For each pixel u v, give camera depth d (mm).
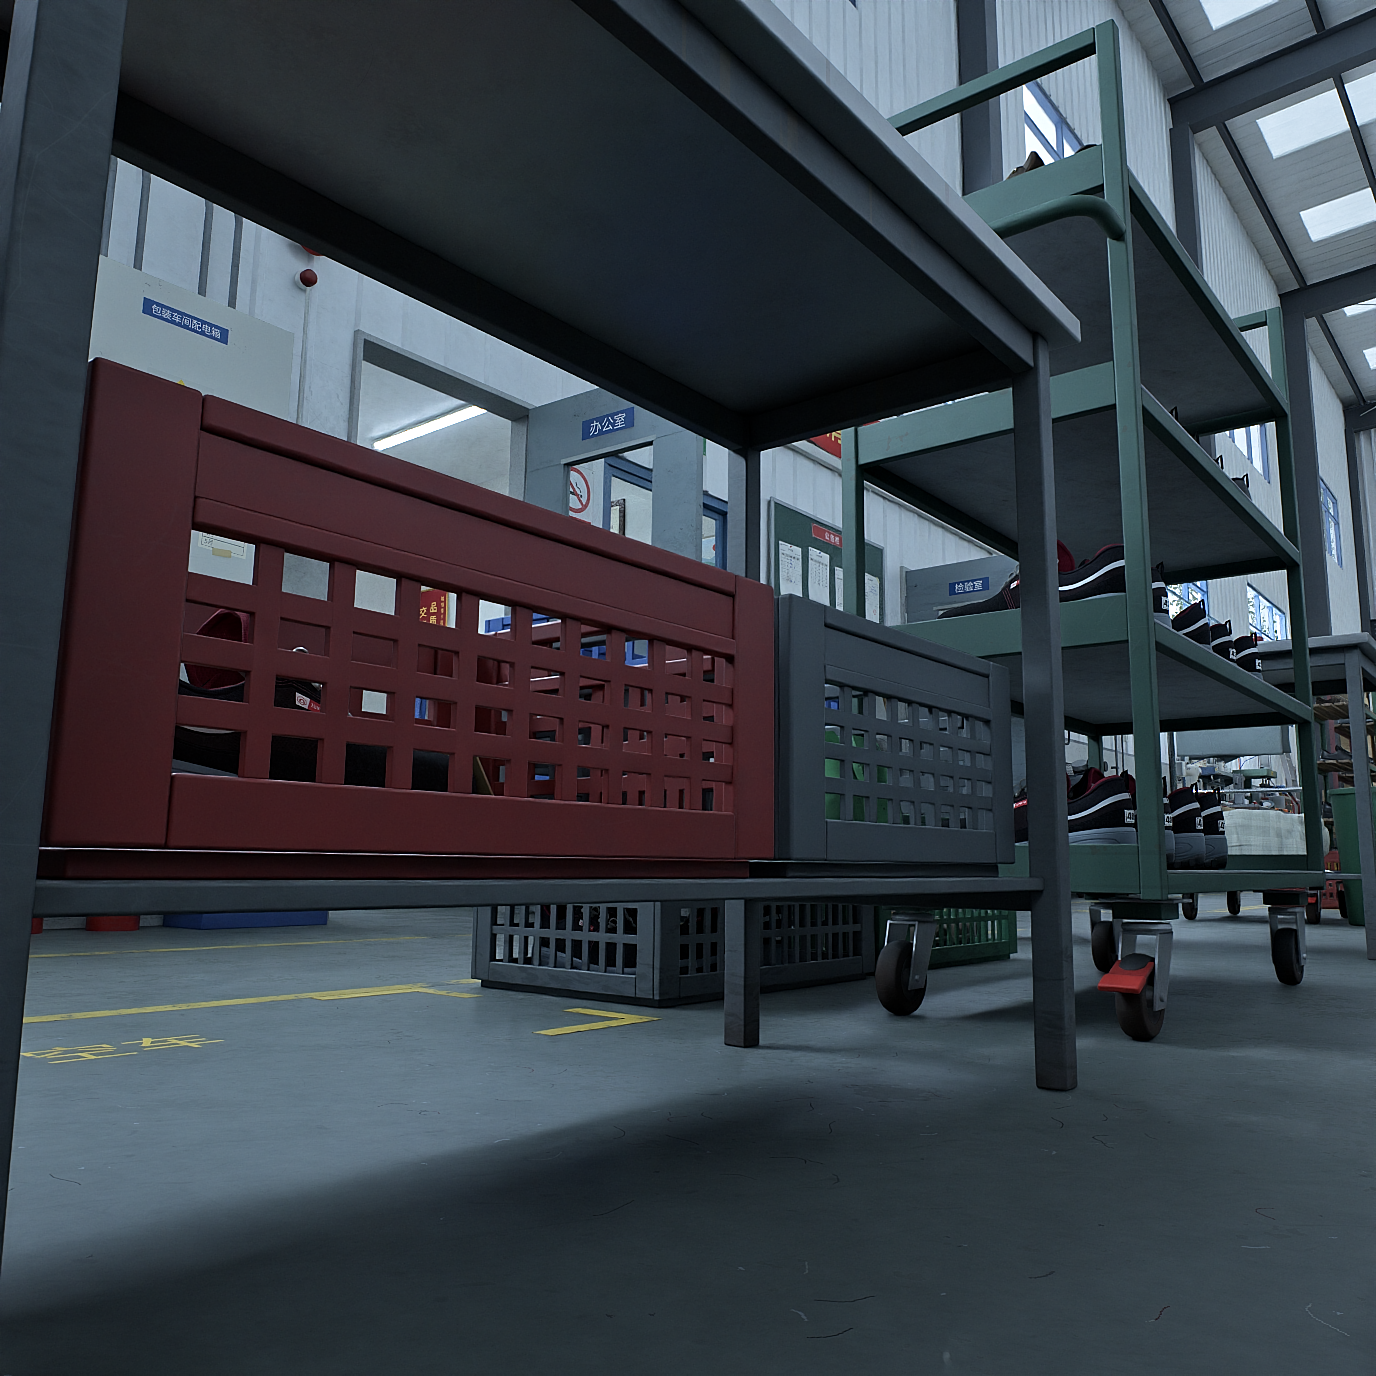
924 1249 594
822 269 1019
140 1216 628
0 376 369
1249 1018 1526
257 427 481
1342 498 21574
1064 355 1983
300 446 496
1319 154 14854
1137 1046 1279
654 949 1579
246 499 477
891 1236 615
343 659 507
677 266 1017
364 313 3998
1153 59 13071
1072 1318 504
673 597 696
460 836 547
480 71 766
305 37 735
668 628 685
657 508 4111
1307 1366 455
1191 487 1767
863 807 989
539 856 588
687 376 1249
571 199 916
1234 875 1540
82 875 420
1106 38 1458
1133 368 1382
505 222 950
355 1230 612
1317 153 14833
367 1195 677
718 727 721
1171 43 12824
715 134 831
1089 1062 1172
